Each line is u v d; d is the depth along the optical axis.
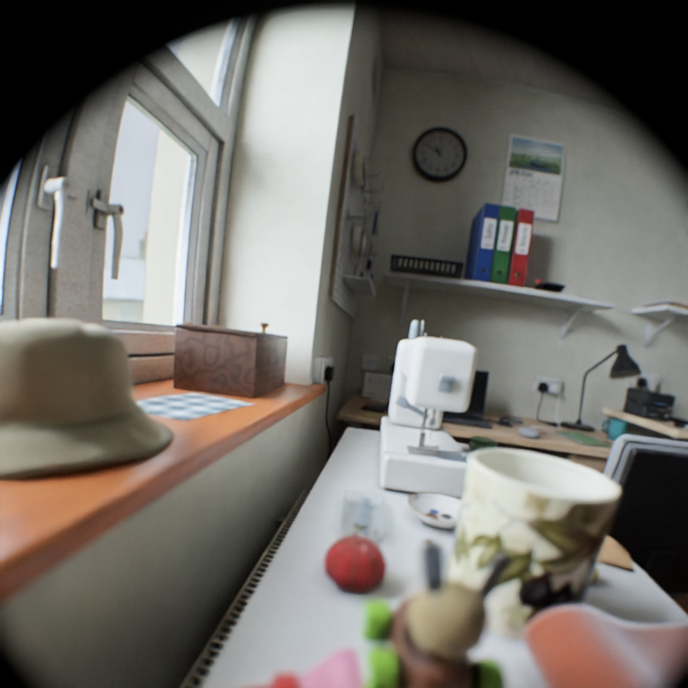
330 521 0.541
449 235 1.858
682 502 0.777
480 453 0.418
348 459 0.844
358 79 1.136
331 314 1.333
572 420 1.971
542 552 0.316
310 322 1.073
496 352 1.948
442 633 0.204
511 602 0.334
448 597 0.212
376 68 1.453
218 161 0.953
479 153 1.756
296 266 1.045
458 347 0.624
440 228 1.856
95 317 0.640
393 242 1.897
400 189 1.838
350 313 1.702
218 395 0.756
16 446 0.281
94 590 0.307
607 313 1.839
